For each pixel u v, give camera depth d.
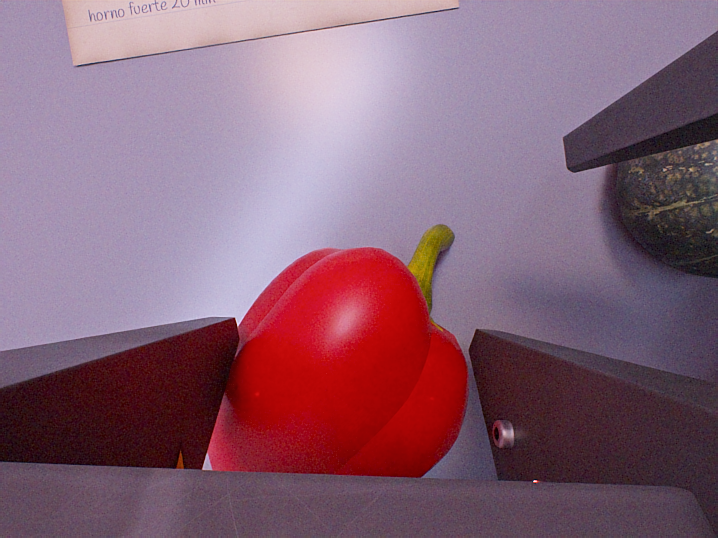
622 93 0.162
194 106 0.164
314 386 0.097
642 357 0.172
